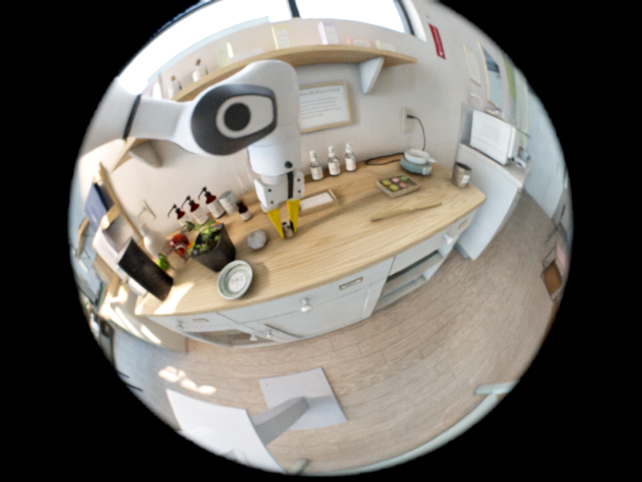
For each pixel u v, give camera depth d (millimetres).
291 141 208
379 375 581
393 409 364
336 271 294
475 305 663
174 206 424
